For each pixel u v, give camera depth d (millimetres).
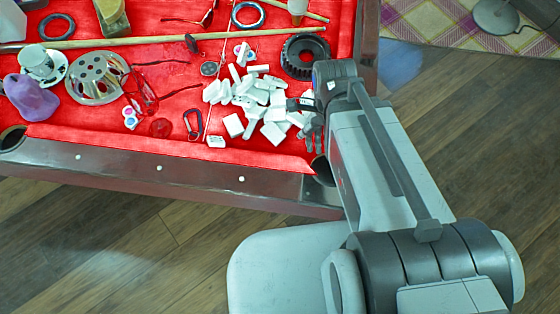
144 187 984
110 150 931
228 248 1639
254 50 1086
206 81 1047
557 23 1988
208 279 1592
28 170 982
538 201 1733
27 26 1104
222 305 1557
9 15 1023
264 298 530
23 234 1647
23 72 1035
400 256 375
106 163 919
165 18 1121
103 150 930
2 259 1609
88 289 1572
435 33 2050
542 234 1680
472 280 363
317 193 898
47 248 1627
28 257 1613
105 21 1051
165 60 1035
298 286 537
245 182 907
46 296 1560
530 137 1846
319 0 1153
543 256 1646
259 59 1075
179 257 1622
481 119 1877
